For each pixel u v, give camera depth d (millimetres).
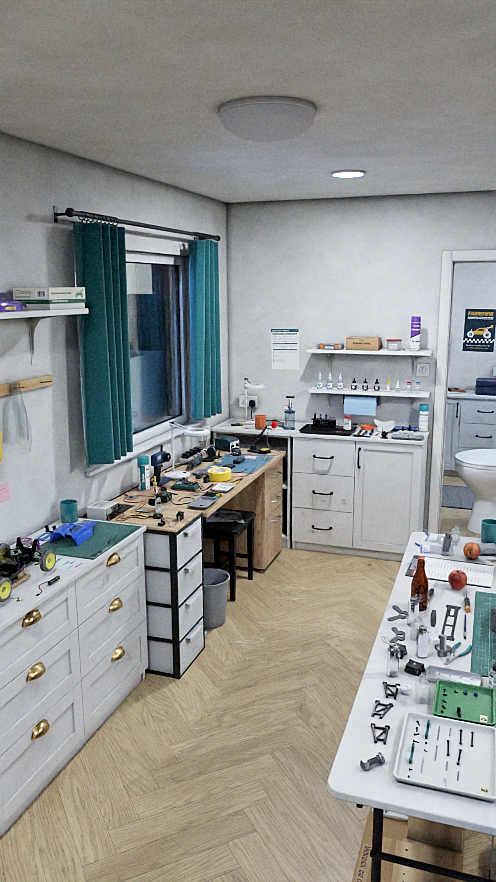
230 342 5293
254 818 2480
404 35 1723
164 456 4030
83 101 2312
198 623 3550
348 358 5021
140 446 4077
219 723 3023
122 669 3115
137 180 3818
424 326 4802
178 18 1607
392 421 4904
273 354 5200
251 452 4792
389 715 1837
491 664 2077
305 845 2358
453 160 3424
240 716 3071
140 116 2517
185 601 3368
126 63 1925
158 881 2218
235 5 1535
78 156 3267
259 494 4499
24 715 2443
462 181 4105
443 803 1523
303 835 2402
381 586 4400
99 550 2893
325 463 4797
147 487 3896
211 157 3311
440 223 4634
